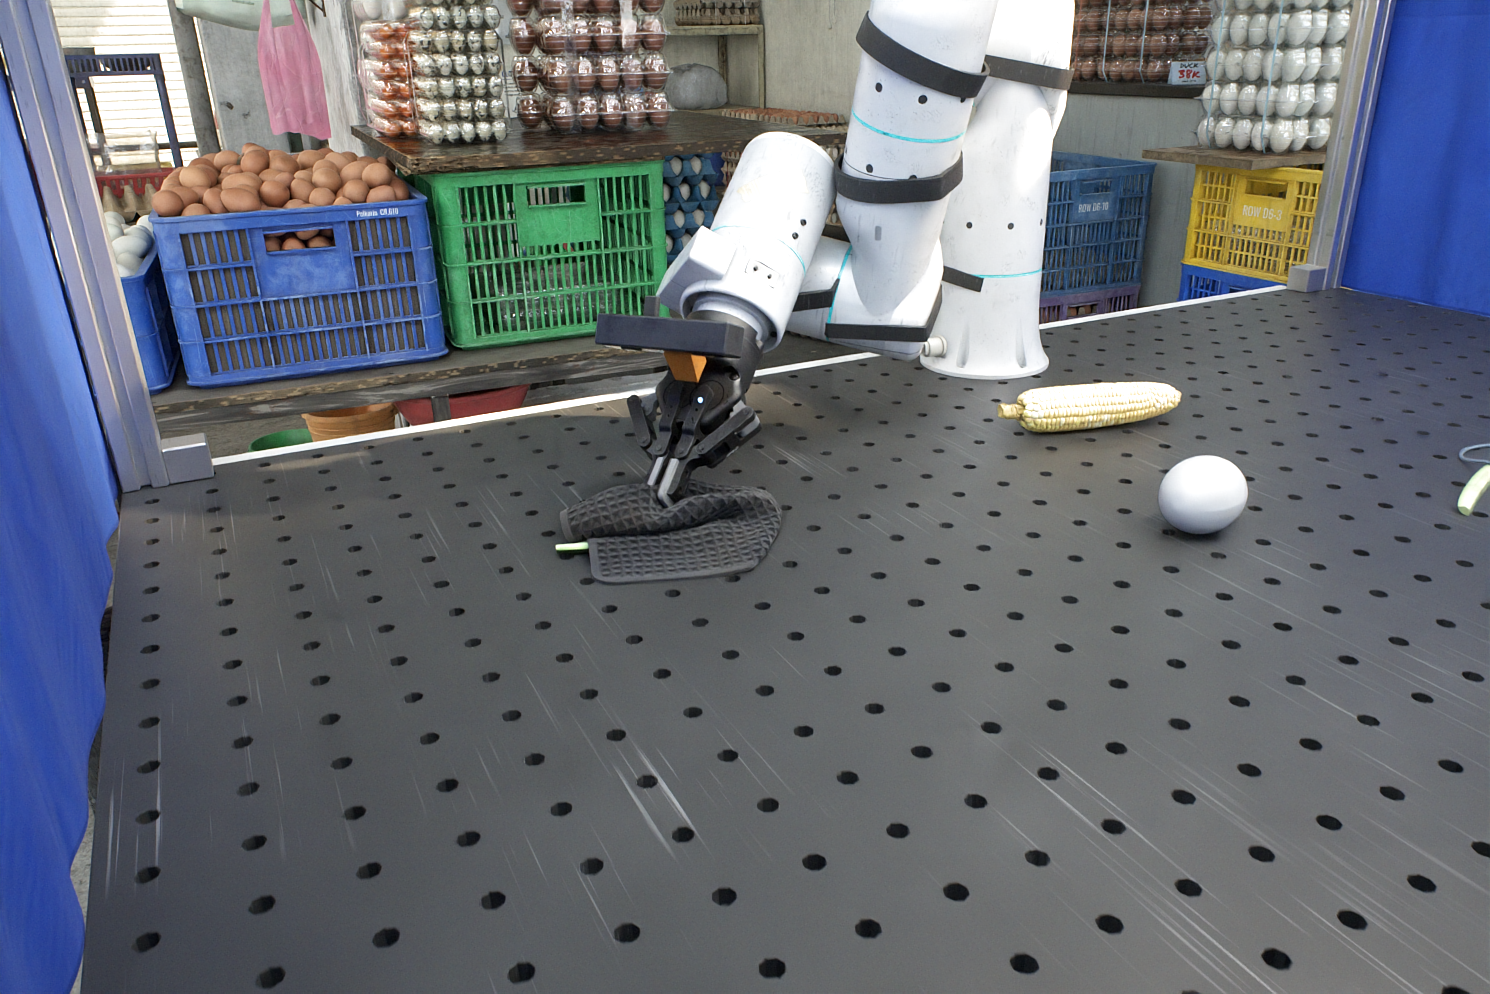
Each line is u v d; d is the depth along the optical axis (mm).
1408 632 744
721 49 5347
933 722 658
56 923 477
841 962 489
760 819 580
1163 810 580
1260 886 527
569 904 526
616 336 891
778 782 608
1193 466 872
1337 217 1664
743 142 1995
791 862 549
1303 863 541
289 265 1753
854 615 782
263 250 1730
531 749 642
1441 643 730
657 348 875
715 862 550
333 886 540
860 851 556
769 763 625
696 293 978
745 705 679
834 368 1365
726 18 4887
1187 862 543
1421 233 1603
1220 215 2497
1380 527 900
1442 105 1540
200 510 986
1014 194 1238
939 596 806
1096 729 648
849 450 1094
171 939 510
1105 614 776
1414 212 1605
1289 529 900
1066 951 492
